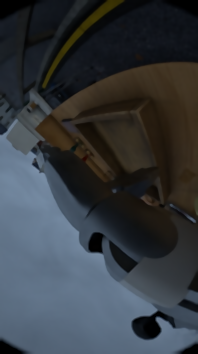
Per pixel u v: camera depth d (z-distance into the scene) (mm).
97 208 65
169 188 276
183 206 297
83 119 202
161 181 211
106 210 62
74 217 79
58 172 84
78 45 444
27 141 1095
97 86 146
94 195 78
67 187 78
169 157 187
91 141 313
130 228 51
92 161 736
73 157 101
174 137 138
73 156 102
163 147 166
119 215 58
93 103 201
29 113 728
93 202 74
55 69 919
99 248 88
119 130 224
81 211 73
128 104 125
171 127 127
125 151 291
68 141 580
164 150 172
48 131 487
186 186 209
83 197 76
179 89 68
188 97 68
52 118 469
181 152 150
